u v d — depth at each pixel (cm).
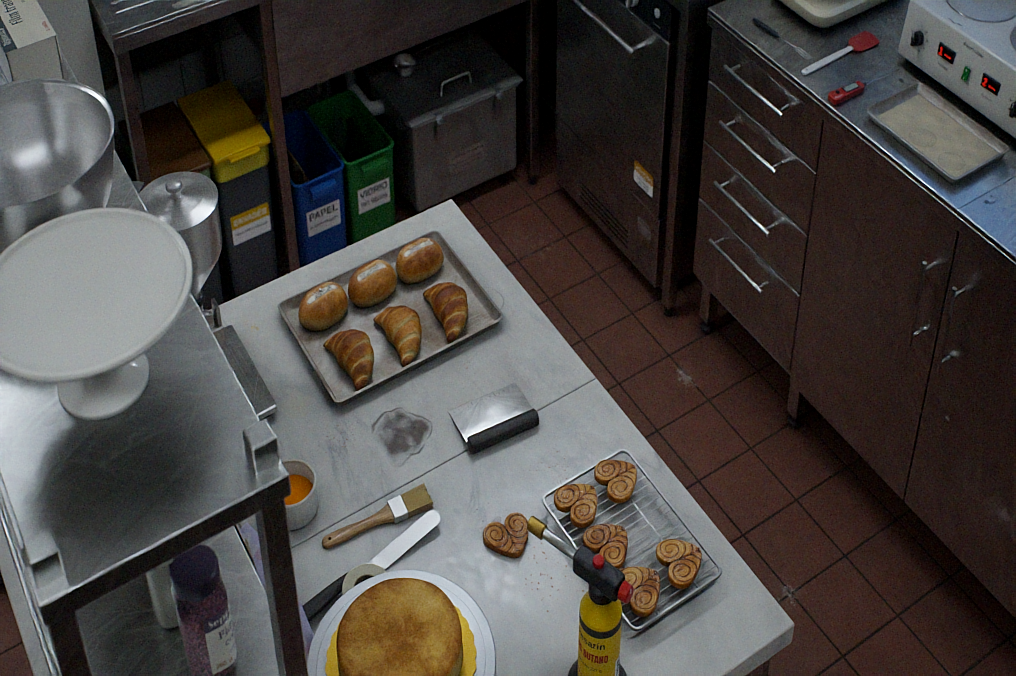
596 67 407.4
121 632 162.3
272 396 252.6
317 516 232.0
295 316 268.0
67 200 152.7
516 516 229.8
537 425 246.1
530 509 232.5
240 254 405.8
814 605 335.8
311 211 414.2
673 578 217.0
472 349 260.9
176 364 148.1
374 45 394.7
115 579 129.4
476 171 447.3
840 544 349.2
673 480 236.8
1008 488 302.3
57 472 137.1
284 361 259.2
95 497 134.7
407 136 429.9
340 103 443.6
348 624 194.5
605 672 201.0
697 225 387.7
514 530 227.8
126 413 142.9
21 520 132.7
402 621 194.7
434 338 263.0
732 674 210.4
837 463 369.0
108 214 148.3
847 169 321.8
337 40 386.4
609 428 245.8
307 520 230.0
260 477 136.3
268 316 268.4
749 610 217.1
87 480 136.3
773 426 379.0
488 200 453.8
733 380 392.1
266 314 268.8
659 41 372.9
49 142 170.1
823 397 355.7
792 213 345.9
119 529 131.8
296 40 378.4
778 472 366.9
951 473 318.2
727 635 213.8
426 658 190.2
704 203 381.5
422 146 429.0
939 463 321.1
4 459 138.5
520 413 247.2
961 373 305.7
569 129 434.9
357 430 246.2
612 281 423.7
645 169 398.3
